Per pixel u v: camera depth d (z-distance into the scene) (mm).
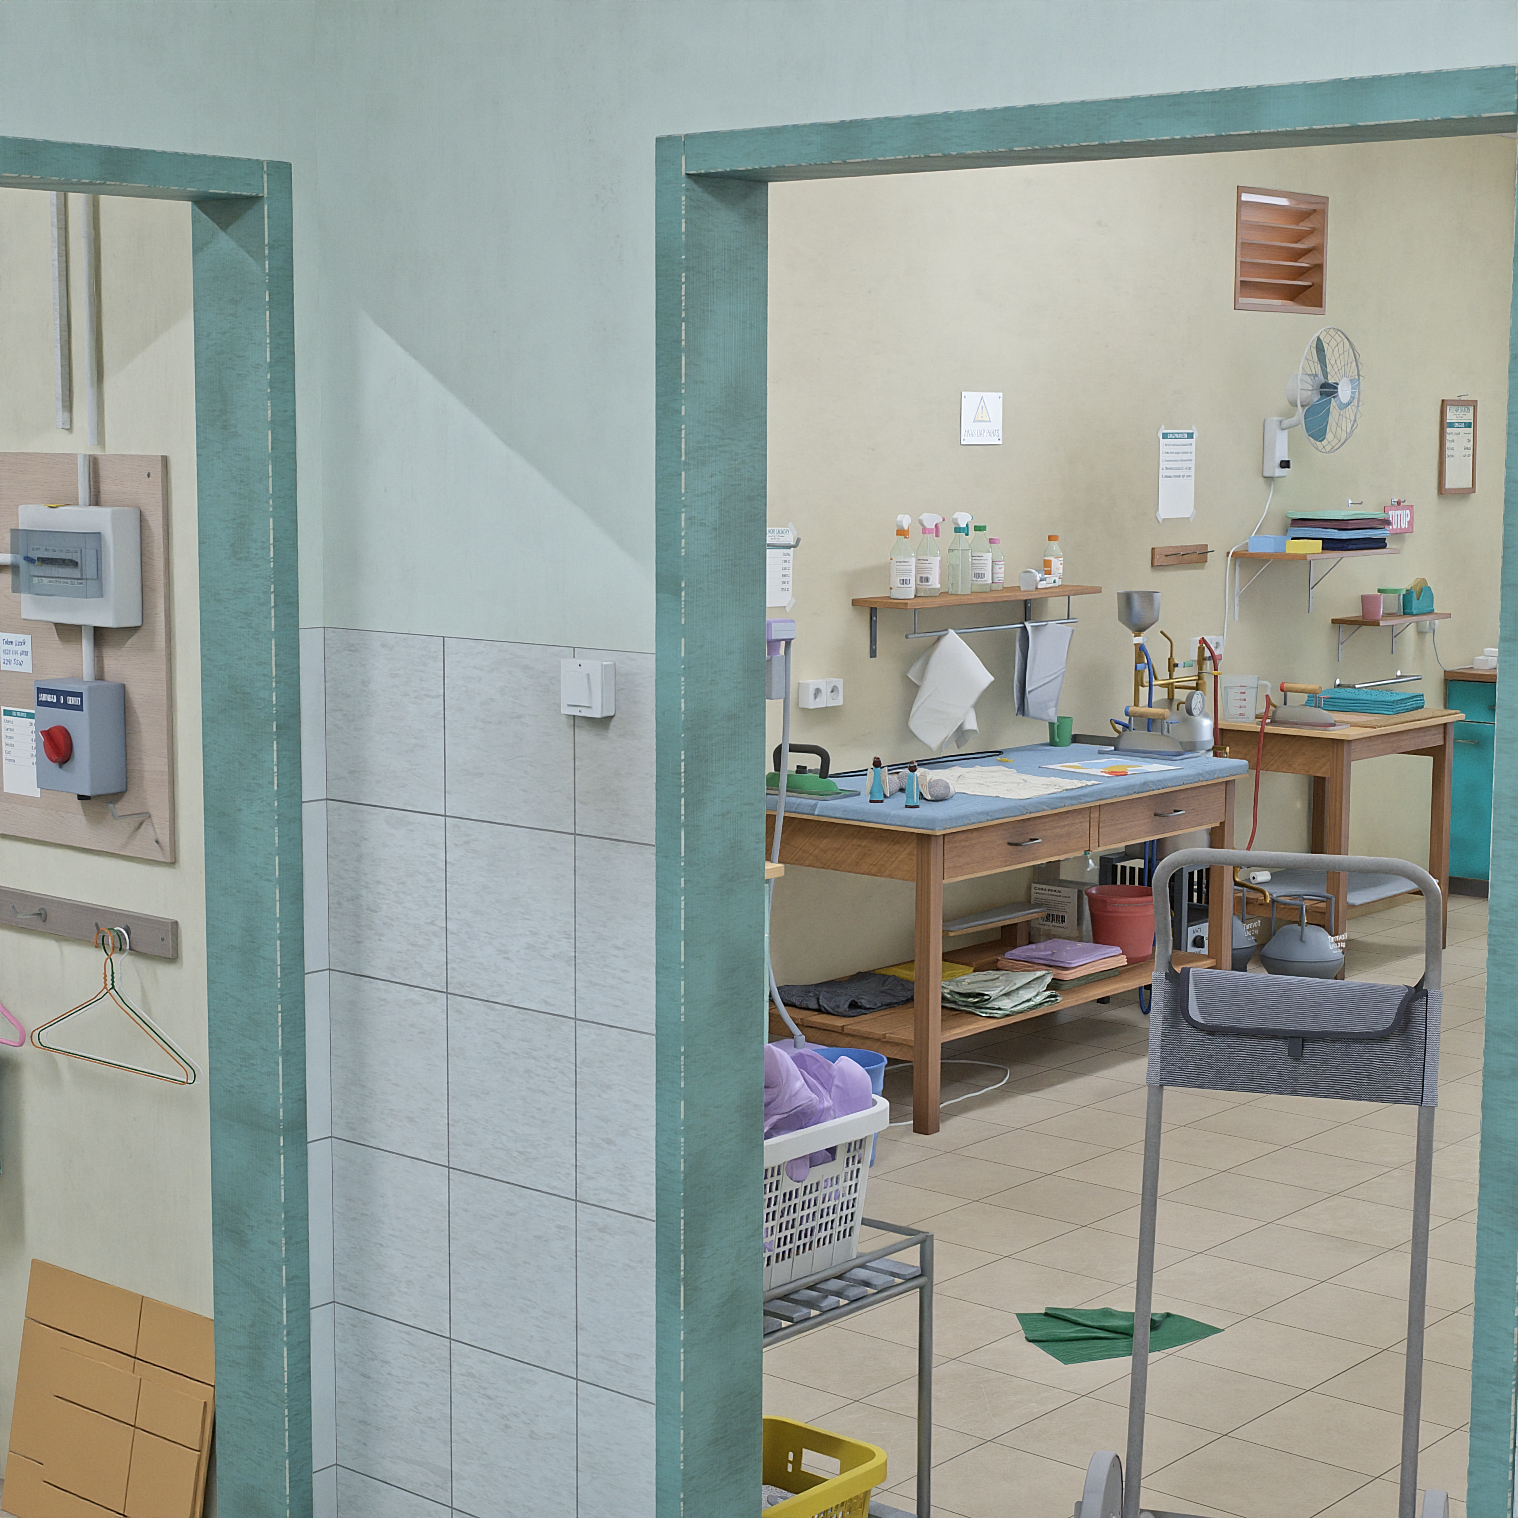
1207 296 8863
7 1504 4536
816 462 7428
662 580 3495
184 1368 4278
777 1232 3973
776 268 7236
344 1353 4058
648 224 3466
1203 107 2926
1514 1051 2790
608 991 3634
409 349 3773
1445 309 10117
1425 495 10118
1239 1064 4254
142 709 4213
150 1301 4345
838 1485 4064
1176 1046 4292
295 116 3827
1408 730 9071
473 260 3676
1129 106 2985
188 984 4223
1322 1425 4953
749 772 3601
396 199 3763
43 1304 4520
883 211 7558
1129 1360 5289
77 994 4415
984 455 8009
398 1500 4008
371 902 3928
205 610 3955
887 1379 5180
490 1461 3870
